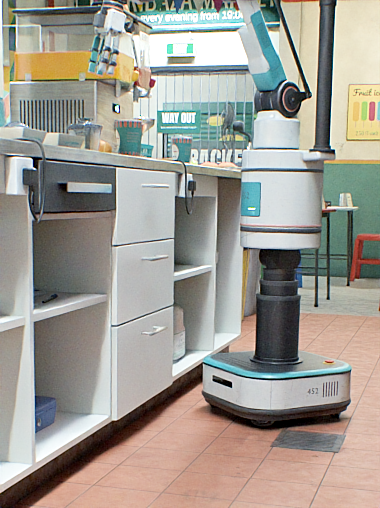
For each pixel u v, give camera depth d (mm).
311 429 3093
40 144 2096
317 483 2509
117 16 2575
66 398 2784
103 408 2755
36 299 2528
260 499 2368
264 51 2980
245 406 3069
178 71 11647
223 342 4168
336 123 8867
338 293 7536
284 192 3037
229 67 11449
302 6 8774
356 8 8641
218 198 4353
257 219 3084
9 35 10519
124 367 2788
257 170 3057
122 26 2591
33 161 2131
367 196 8899
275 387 3027
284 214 3049
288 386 3043
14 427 2236
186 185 3225
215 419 3208
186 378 3765
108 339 2713
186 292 3920
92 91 3301
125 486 2454
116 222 2649
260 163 3048
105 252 2670
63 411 2794
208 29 11532
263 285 3199
